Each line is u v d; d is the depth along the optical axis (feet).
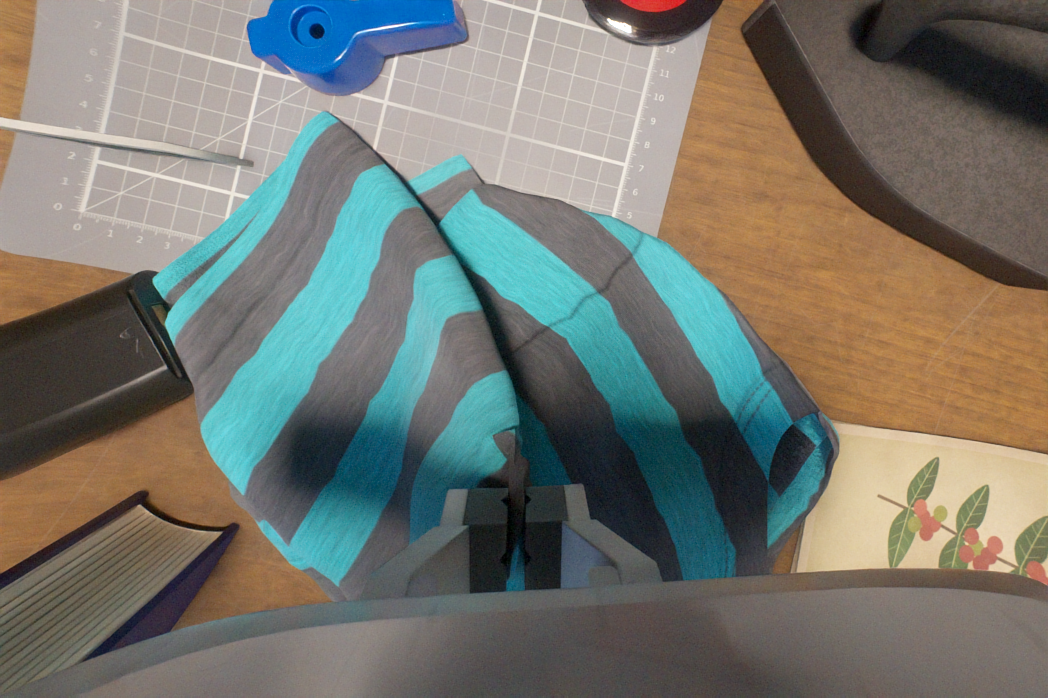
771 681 0.258
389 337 0.699
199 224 0.748
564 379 0.661
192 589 0.736
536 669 0.259
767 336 0.803
